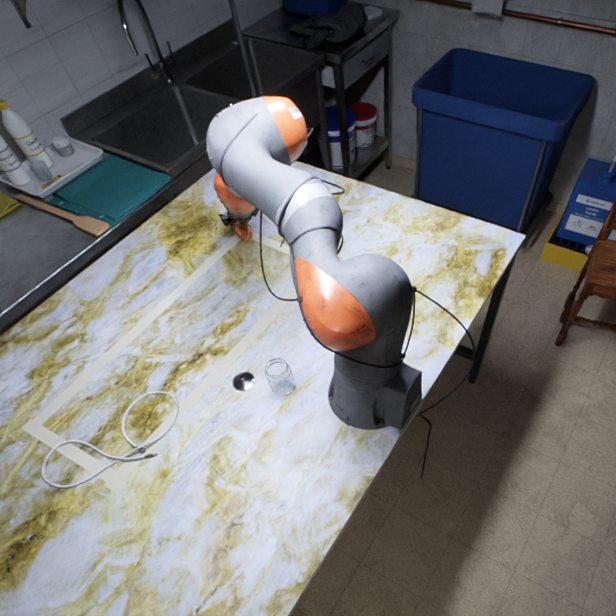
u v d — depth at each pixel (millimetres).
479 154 2356
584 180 2349
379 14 2431
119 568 992
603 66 2229
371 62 2510
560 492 1979
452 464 2063
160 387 1237
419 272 1434
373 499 1989
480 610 1747
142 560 1000
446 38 2482
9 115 1611
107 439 1159
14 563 1005
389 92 2804
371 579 1818
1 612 953
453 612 1747
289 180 831
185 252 1517
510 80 2424
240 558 995
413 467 2061
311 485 1078
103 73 1927
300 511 1046
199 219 1604
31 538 1033
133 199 1652
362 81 2919
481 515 1938
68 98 1855
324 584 1814
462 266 1442
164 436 1158
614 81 2253
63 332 1351
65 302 1415
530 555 1847
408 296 864
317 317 815
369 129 2914
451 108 2211
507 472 2035
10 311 1411
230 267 1473
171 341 1320
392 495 1996
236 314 1366
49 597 966
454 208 2717
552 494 1976
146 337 1331
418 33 2533
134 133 2034
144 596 961
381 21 2402
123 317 1374
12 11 1591
